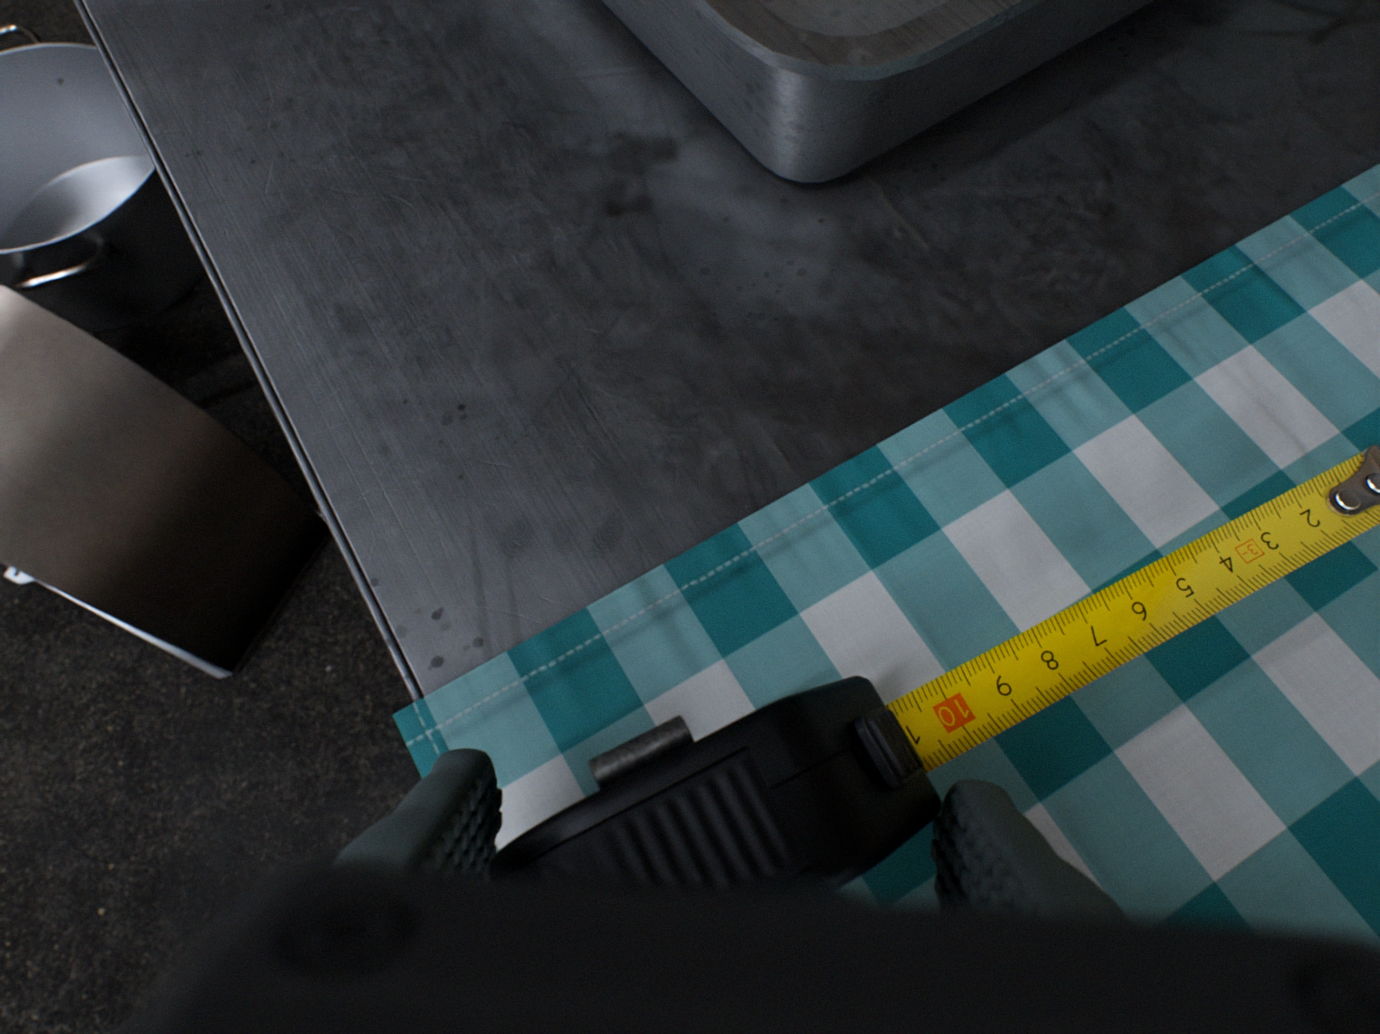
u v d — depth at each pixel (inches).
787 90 6.68
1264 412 6.92
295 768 39.52
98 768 39.55
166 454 33.10
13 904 37.38
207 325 48.89
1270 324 7.25
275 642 41.80
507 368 7.16
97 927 37.01
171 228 46.20
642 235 7.68
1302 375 7.05
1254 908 5.53
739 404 7.02
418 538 6.58
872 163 8.00
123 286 46.18
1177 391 7.00
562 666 6.16
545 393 7.06
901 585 6.38
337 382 7.12
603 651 6.20
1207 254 7.58
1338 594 6.33
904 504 6.63
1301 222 7.66
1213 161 8.00
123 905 37.34
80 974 36.33
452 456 6.85
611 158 8.03
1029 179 7.92
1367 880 5.59
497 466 6.81
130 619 33.37
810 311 7.36
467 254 7.61
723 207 7.80
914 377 7.11
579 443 6.89
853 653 6.18
